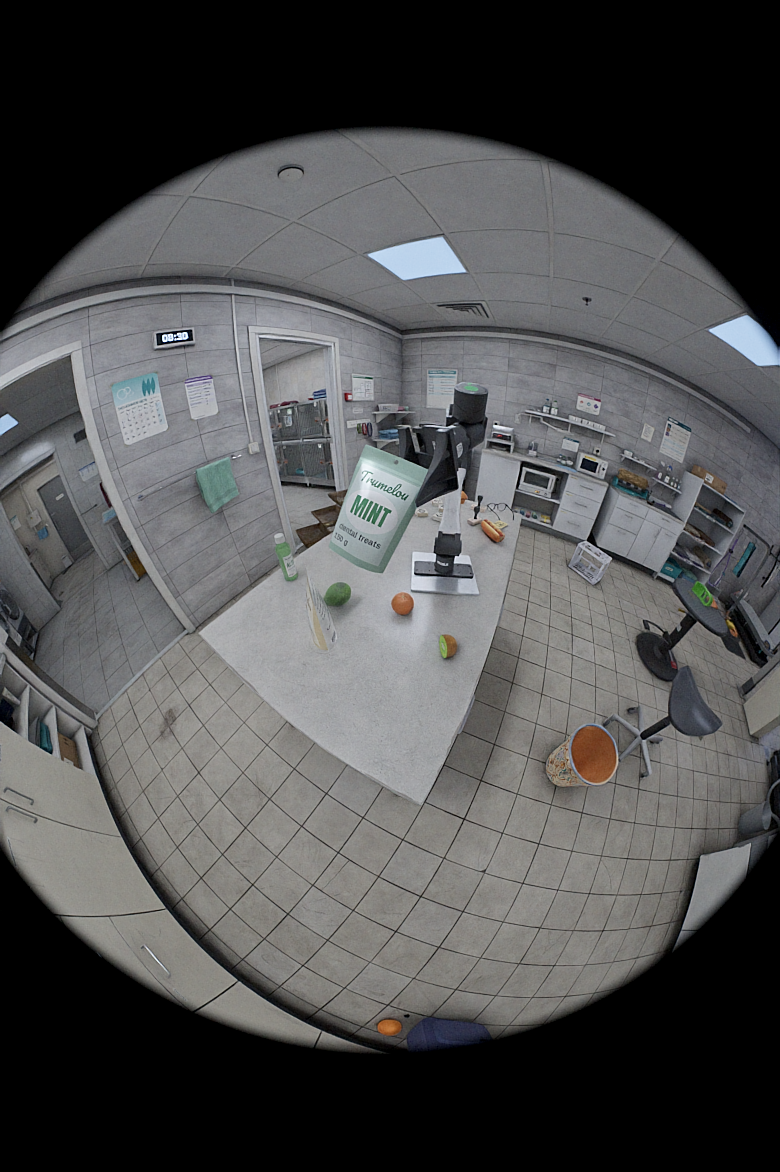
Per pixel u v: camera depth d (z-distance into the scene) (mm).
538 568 2168
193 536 1437
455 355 2262
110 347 385
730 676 830
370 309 1607
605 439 1933
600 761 726
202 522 1465
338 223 358
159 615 1757
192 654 1463
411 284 1087
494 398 2414
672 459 1465
